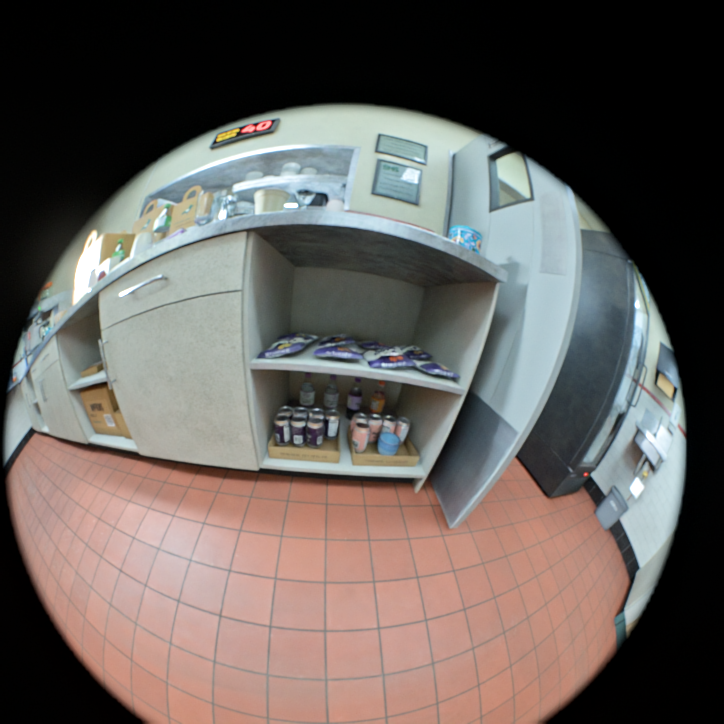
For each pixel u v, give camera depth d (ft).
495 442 1.704
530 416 1.265
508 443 1.524
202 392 1.664
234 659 0.917
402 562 1.967
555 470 2.752
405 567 1.919
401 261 1.527
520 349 1.299
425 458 2.637
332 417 2.676
